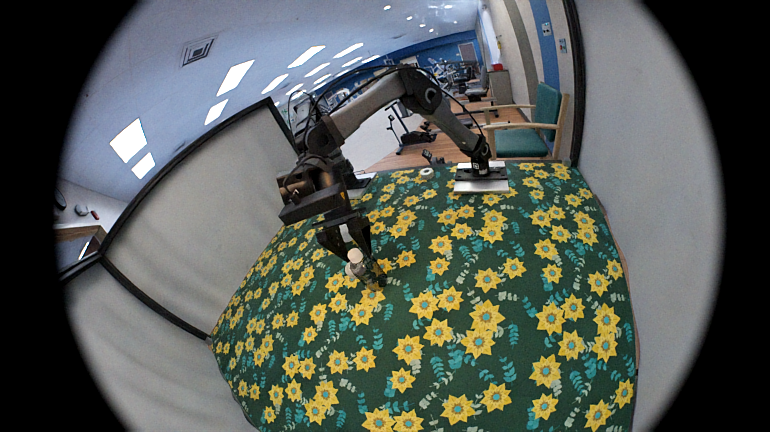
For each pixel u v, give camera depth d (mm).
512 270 369
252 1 799
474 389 235
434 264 465
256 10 994
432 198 650
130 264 264
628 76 109
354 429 231
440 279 429
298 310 504
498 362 253
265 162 837
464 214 544
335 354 373
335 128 308
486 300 350
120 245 230
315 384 324
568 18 170
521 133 1314
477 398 220
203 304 543
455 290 395
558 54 735
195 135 3515
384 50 8030
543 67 1106
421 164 2439
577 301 249
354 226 350
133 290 249
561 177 481
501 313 317
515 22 1235
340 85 12943
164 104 1206
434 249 498
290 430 235
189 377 229
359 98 310
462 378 258
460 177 635
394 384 290
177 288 447
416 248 523
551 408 144
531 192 496
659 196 115
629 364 98
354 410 264
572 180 452
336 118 302
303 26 2077
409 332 364
